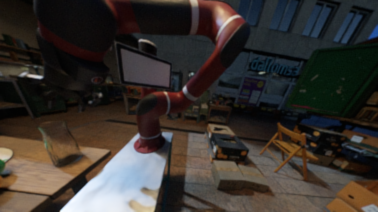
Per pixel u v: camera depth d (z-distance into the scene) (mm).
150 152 485
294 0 4200
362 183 851
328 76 1619
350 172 1559
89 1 130
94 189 294
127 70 349
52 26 130
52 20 126
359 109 1475
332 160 1607
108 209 255
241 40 249
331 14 4333
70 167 352
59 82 186
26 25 1841
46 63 161
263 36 4579
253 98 5951
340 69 1527
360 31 4469
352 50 1427
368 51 1342
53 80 181
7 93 1653
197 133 2213
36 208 240
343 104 1559
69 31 137
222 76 8801
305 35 4517
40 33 140
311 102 1800
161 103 388
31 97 1704
